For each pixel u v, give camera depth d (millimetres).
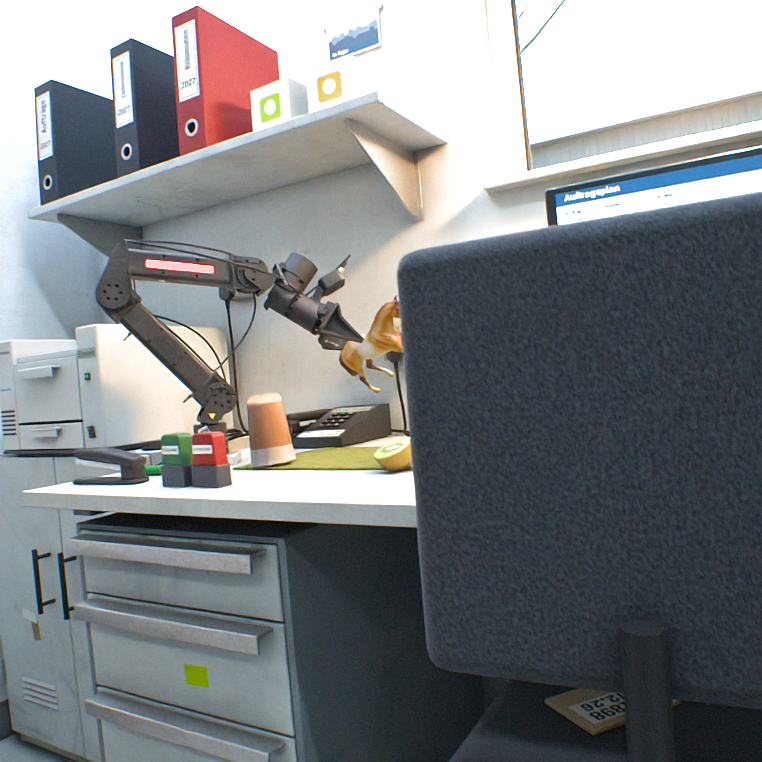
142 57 1576
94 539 1006
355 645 976
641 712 496
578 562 542
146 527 993
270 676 876
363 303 1613
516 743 716
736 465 484
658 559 513
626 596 525
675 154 1252
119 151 1585
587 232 530
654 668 492
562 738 717
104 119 1846
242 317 1806
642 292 510
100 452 1081
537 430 554
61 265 1993
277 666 869
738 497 485
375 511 736
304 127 1321
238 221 1798
